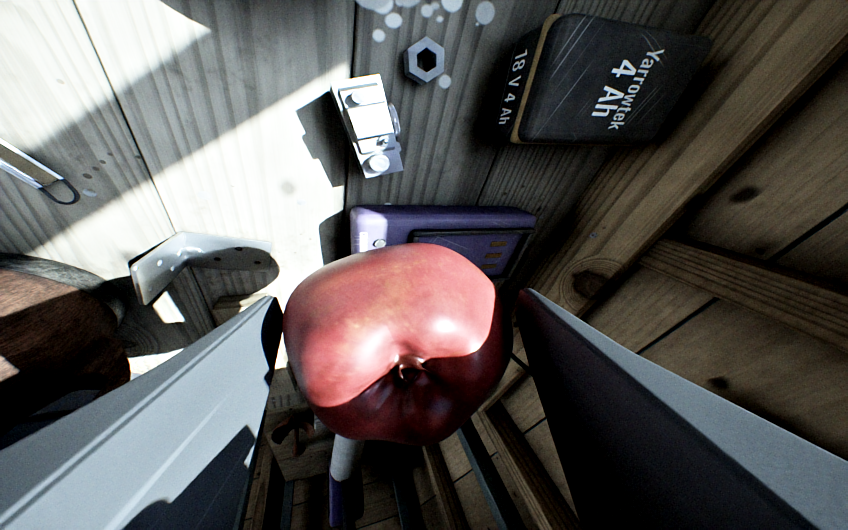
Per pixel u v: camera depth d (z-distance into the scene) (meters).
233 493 0.051
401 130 0.176
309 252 0.222
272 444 0.632
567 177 0.240
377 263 0.063
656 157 0.204
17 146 0.133
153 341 0.244
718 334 0.215
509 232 0.205
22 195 0.147
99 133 0.138
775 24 0.150
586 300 0.259
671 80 0.151
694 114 0.183
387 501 0.921
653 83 0.149
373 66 0.149
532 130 0.151
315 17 0.130
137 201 0.164
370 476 0.982
